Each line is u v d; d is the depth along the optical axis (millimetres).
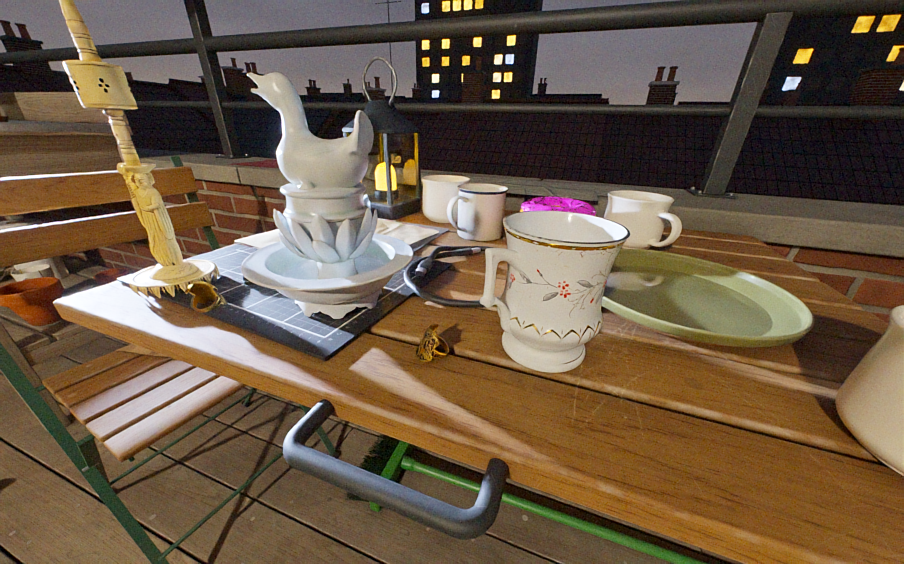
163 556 662
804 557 142
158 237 317
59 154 938
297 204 259
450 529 153
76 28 248
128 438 493
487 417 203
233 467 945
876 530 151
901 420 168
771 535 148
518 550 779
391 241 348
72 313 309
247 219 1067
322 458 181
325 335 270
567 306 214
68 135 933
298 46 944
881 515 157
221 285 347
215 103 1112
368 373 236
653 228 480
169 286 315
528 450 183
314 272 320
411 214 676
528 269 213
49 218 1519
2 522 800
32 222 1247
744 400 223
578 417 205
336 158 248
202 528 801
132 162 291
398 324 296
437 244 504
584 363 254
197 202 795
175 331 276
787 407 218
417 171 653
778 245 608
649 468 176
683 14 637
